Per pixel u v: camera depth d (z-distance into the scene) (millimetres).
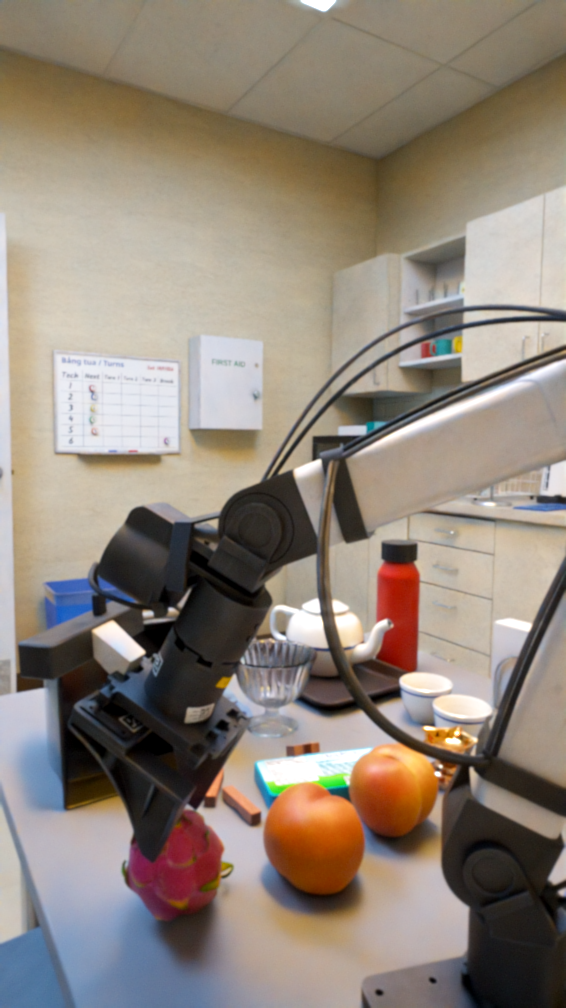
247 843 623
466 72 2834
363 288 3337
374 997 437
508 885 402
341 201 3590
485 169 3044
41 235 2820
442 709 855
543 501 2482
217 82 2926
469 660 2448
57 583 2869
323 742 838
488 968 423
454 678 1076
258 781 724
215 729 483
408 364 3185
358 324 3381
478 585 2398
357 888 561
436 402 383
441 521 2548
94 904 539
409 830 617
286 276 3450
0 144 2712
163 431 3158
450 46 2650
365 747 825
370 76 2866
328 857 532
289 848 541
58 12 2464
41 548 2918
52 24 2535
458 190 3189
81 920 520
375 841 628
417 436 410
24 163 2764
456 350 3012
